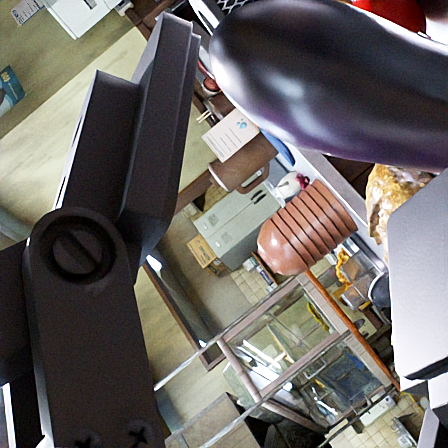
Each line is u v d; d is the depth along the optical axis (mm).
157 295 4460
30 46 3767
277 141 1808
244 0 412
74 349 73
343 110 358
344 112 359
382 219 739
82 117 101
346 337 2557
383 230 745
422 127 363
